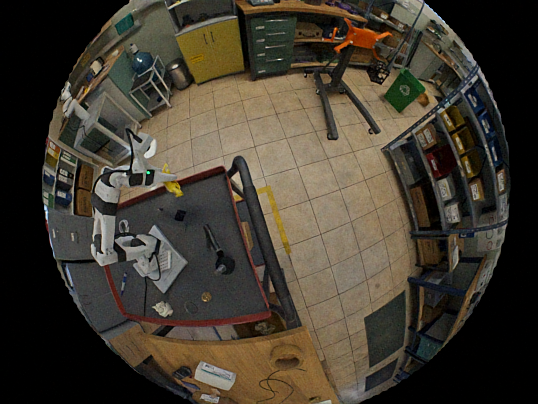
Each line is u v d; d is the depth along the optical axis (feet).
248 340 1.064
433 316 2.098
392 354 2.507
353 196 4.174
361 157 4.488
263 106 4.808
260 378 0.838
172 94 4.918
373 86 5.454
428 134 2.642
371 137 4.701
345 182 4.267
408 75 3.994
